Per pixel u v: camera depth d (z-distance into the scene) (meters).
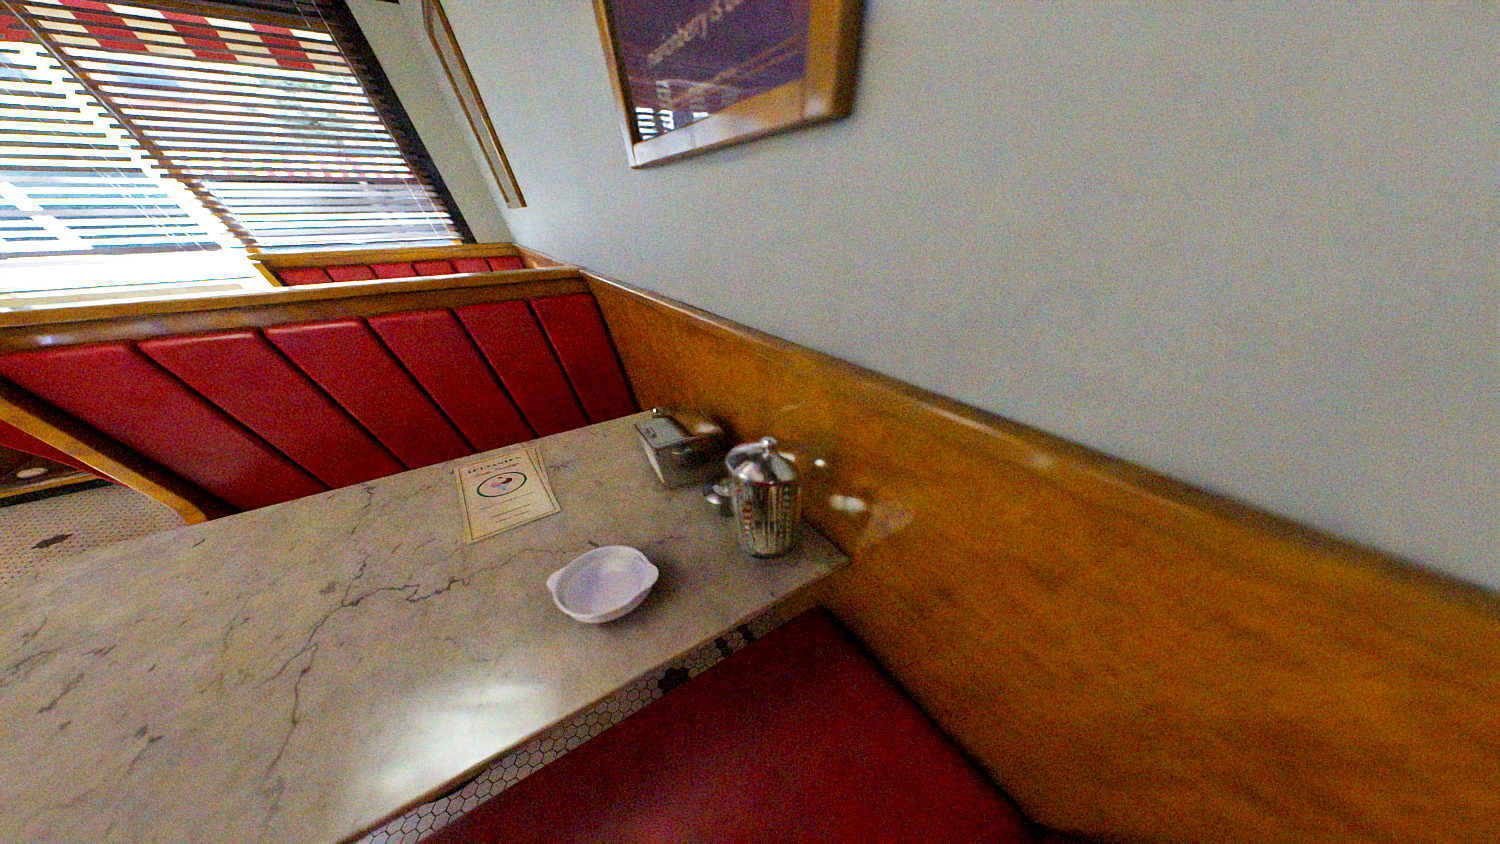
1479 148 0.114
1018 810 0.499
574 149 0.728
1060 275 0.210
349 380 0.919
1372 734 0.182
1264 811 0.240
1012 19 0.179
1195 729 0.252
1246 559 0.179
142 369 0.746
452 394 1.051
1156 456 0.213
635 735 0.558
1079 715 0.331
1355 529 0.167
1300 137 0.135
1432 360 0.135
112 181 1.491
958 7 0.192
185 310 0.754
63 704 0.398
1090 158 0.180
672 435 0.628
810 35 0.239
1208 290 0.169
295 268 1.815
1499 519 0.139
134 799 0.331
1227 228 0.157
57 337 0.706
